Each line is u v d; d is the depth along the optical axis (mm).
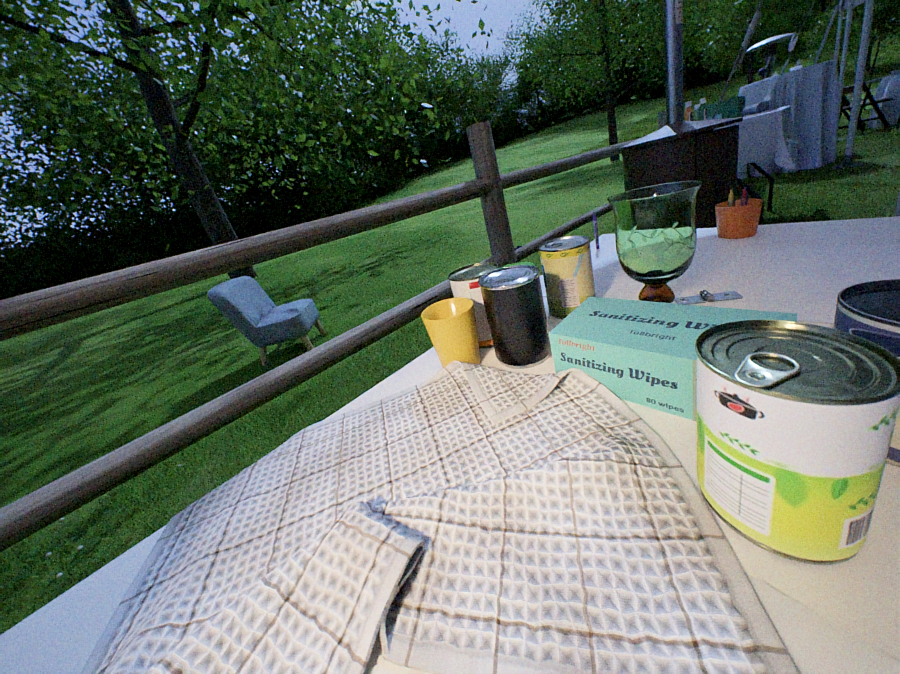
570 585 179
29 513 652
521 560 196
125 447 752
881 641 138
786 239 566
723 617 153
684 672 140
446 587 192
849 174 2881
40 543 1020
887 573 156
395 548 202
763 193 3024
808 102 3451
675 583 169
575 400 313
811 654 138
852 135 3181
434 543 213
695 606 159
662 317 312
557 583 181
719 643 145
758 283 446
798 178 3294
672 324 296
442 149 42577
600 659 150
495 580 190
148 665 184
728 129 1220
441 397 370
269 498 289
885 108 5174
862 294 215
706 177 1264
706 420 182
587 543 196
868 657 134
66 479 692
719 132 1214
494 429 303
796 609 151
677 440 250
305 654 178
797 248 518
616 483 219
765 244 567
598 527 203
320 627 187
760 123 1653
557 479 226
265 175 23923
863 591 152
